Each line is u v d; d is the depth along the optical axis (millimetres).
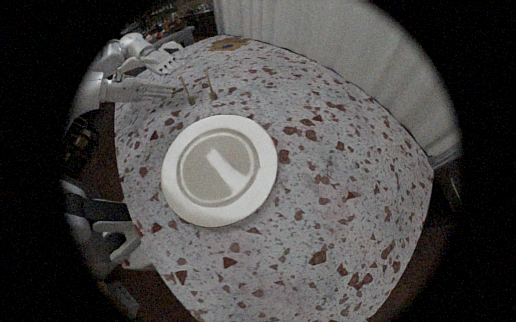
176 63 285
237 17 543
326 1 232
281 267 226
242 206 255
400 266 197
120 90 167
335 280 208
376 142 334
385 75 315
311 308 186
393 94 337
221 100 387
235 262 230
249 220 262
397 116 372
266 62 486
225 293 203
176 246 236
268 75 440
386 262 209
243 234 251
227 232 252
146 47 215
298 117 358
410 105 295
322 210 267
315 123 351
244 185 279
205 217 245
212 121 331
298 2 298
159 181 290
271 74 444
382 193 276
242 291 206
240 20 556
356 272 210
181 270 216
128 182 287
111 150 1259
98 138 1382
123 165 307
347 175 295
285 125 346
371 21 194
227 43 608
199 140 321
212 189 276
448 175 281
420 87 222
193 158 303
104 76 188
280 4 345
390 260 209
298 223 259
